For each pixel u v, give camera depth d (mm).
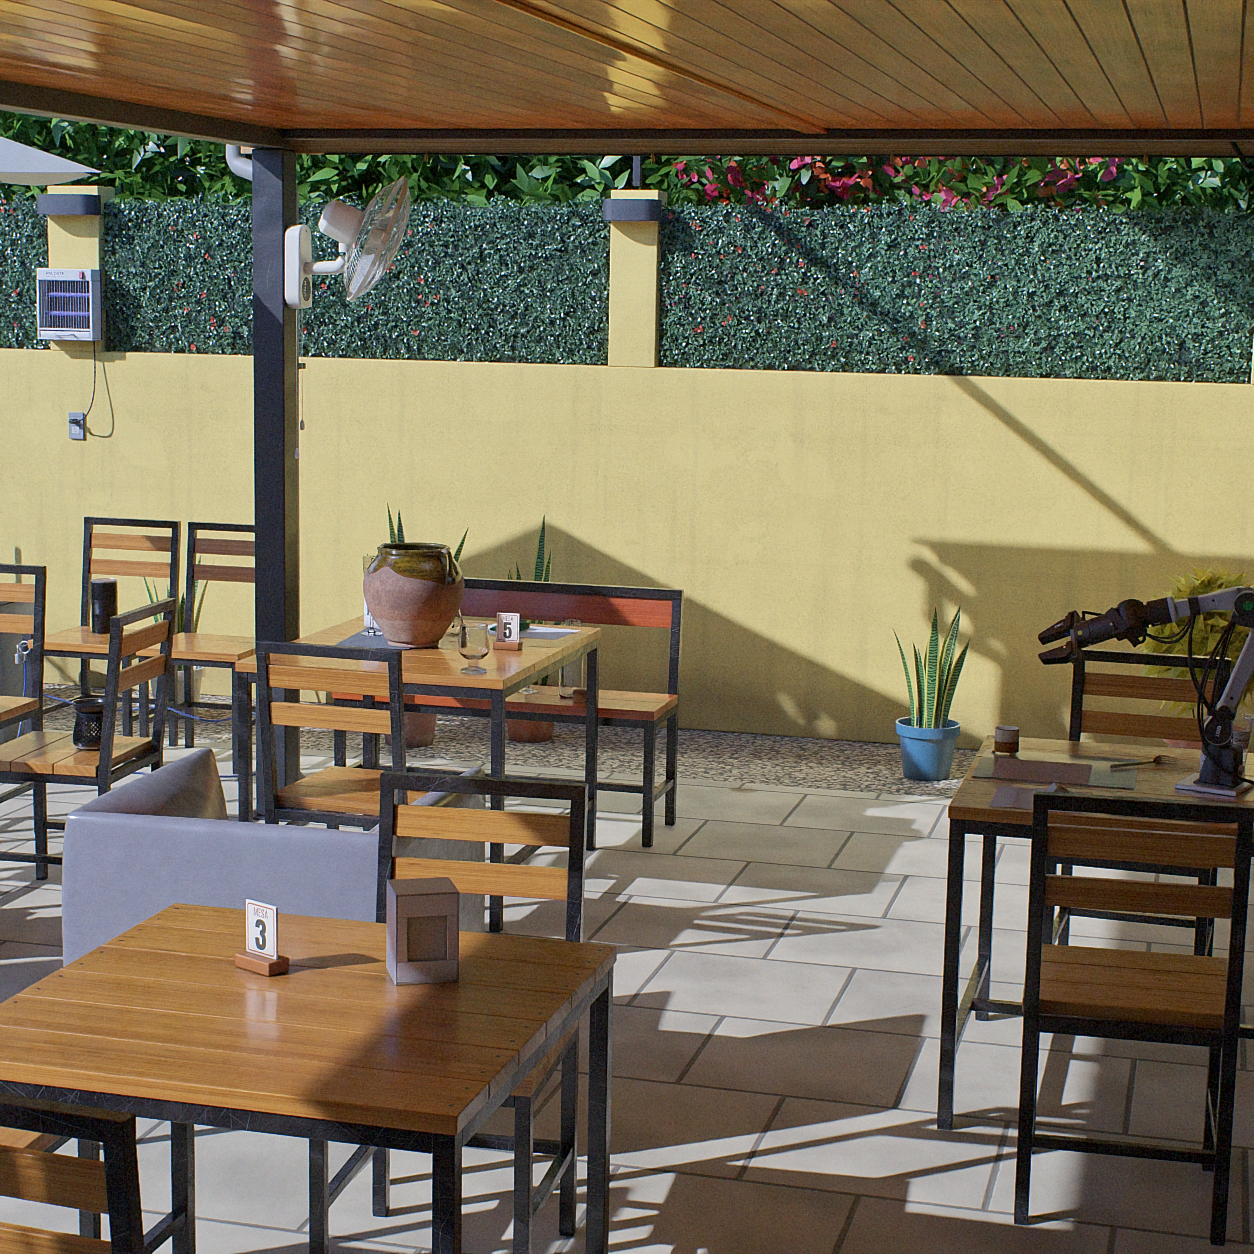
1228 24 3913
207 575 8512
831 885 6791
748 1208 4400
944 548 8755
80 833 4495
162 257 9479
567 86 5394
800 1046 5345
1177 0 3606
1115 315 8478
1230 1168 4647
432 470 9267
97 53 4804
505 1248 4197
